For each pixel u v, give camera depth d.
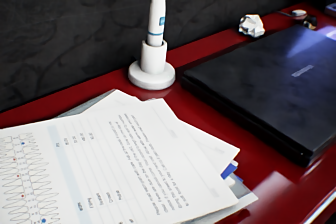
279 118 0.564
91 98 0.618
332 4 1.006
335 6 0.994
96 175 0.452
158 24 0.608
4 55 0.557
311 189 0.506
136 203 0.425
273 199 0.487
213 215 0.439
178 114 0.606
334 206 0.602
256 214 0.465
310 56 0.729
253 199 0.463
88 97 0.619
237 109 0.592
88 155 0.476
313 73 0.679
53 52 0.615
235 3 0.892
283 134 0.539
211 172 0.473
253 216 0.463
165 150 0.496
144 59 0.643
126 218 0.408
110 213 0.411
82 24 0.626
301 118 0.569
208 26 0.866
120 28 0.687
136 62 0.684
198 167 0.478
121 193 0.434
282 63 0.696
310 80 0.659
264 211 0.470
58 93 0.620
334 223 1.402
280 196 0.492
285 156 0.552
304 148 0.521
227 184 0.471
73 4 0.594
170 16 0.762
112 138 0.505
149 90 0.650
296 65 0.696
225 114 0.609
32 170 0.448
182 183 0.455
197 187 0.452
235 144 0.563
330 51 0.755
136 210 0.418
